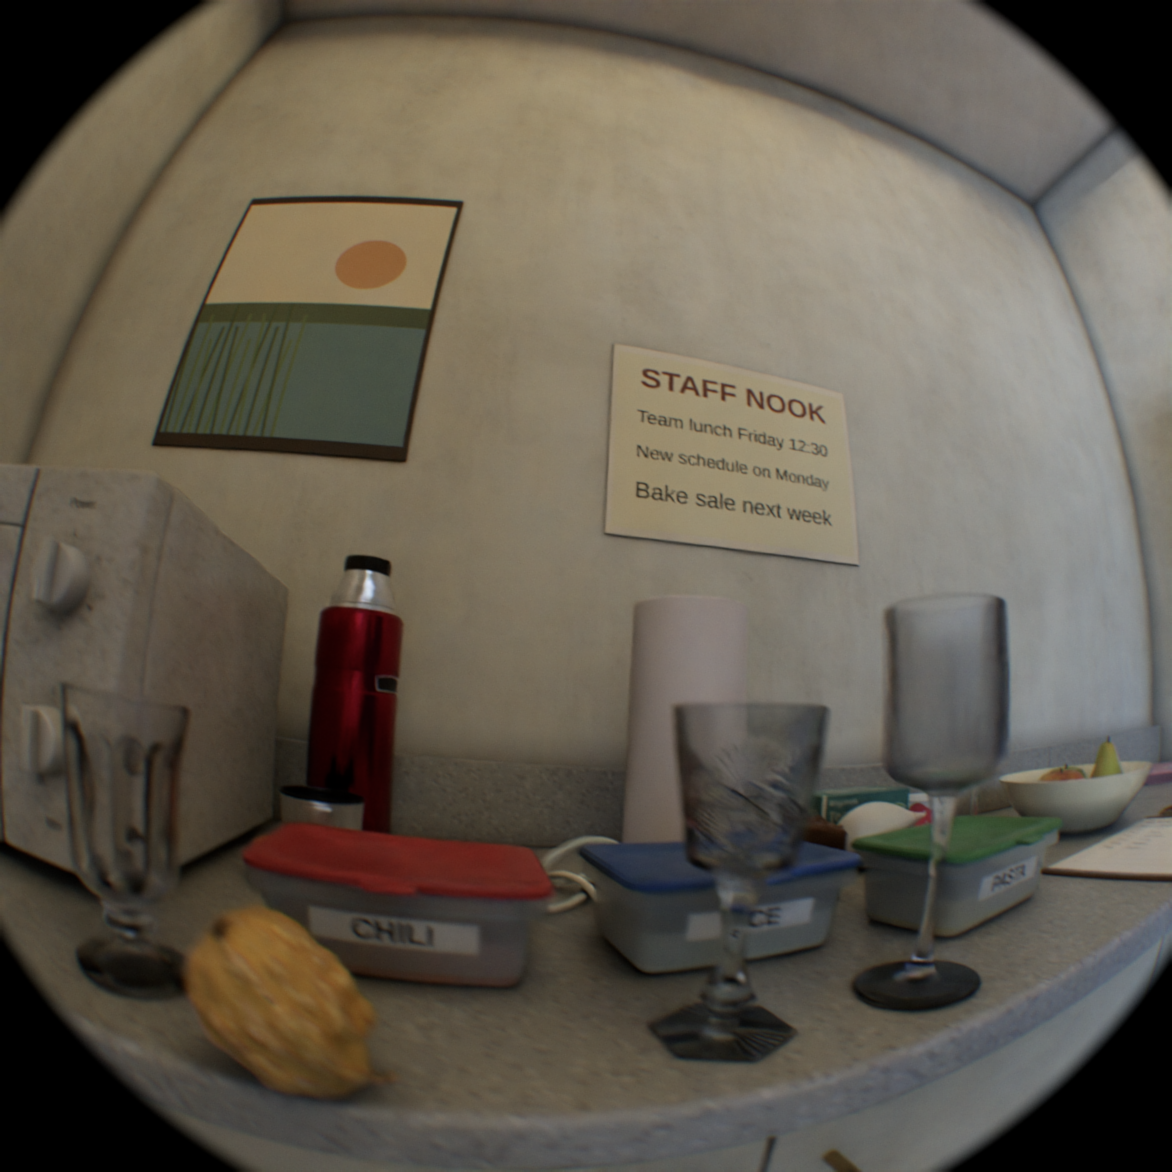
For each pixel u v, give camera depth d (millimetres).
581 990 286
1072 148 1118
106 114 550
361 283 851
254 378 785
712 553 872
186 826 354
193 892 322
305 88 938
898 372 1039
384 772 605
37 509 279
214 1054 146
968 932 319
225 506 745
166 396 753
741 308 986
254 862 254
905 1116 199
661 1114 163
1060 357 1225
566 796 719
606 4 1066
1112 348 1220
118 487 297
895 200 1198
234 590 464
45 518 280
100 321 747
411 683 752
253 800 518
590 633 812
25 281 542
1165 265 939
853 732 860
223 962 143
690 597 614
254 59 941
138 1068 121
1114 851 400
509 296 899
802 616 881
